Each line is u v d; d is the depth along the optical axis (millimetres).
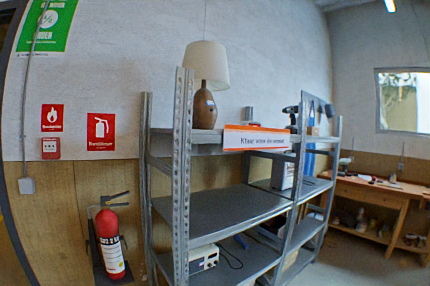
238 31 1298
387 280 932
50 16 597
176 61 1050
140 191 990
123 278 802
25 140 634
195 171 1203
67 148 766
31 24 543
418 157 1408
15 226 583
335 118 2514
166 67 1019
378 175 1914
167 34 993
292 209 1031
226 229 730
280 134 860
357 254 1532
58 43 662
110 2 771
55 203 737
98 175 866
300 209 1496
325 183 1413
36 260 642
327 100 2364
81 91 778
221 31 1209
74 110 770
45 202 705
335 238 1974
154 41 956
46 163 707
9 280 679
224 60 803
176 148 564
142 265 1034
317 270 1438
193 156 1185
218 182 1321
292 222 1062
